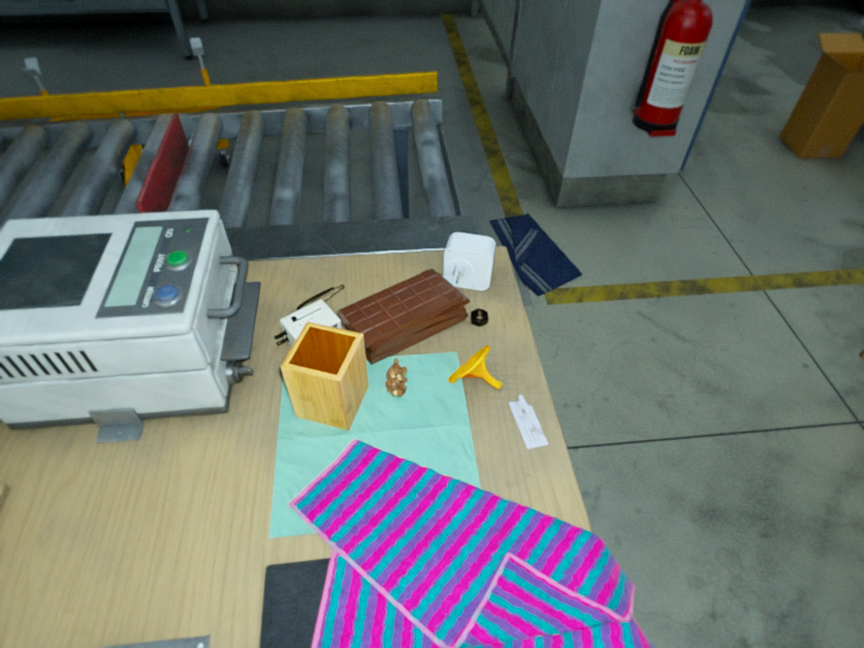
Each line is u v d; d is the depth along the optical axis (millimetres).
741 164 2558
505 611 517
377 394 697
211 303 632
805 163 2571
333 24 3640
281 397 692
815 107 2488
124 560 558
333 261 867
